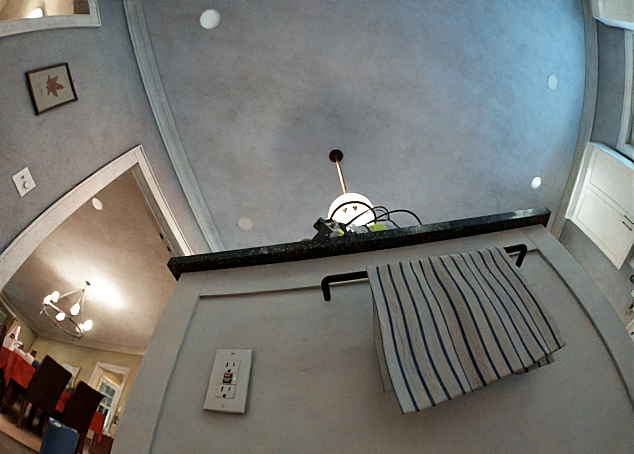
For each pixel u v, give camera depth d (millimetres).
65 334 5023
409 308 349
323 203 2623
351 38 1702
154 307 3769
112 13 1178
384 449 255
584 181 1905
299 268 564
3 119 558
